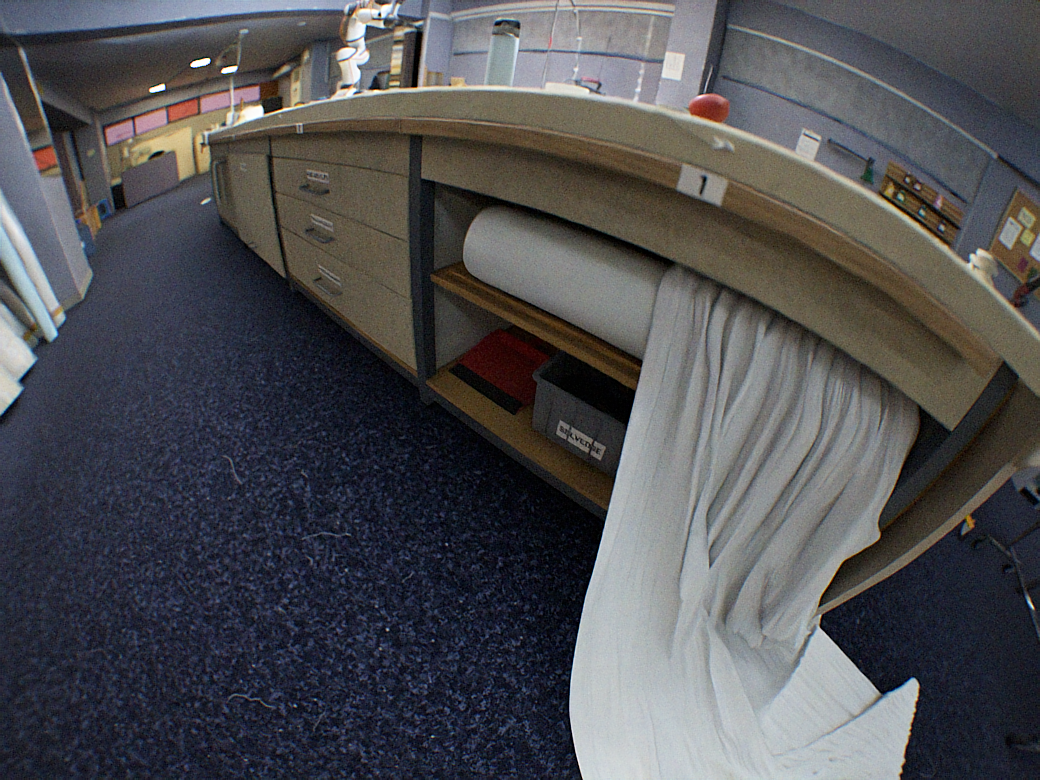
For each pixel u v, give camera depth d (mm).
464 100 438
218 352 1075
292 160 894
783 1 1132
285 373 1058
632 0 1796
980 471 222
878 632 575
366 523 749
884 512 356
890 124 1239
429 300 817
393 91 502
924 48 649
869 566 395
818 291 325
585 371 1061
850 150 1568
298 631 528
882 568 357
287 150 891
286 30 2640
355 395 1040
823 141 1717
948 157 1017
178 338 1092
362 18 1022
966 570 659
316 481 800
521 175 489
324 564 653
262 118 861
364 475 843
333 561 663
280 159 948
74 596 294
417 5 2412
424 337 868
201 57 2340
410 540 741
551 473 813
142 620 374
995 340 164
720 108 402
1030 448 143
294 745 341
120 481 590
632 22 1950
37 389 620
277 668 453
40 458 458
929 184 1266
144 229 2249
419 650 565
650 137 334
